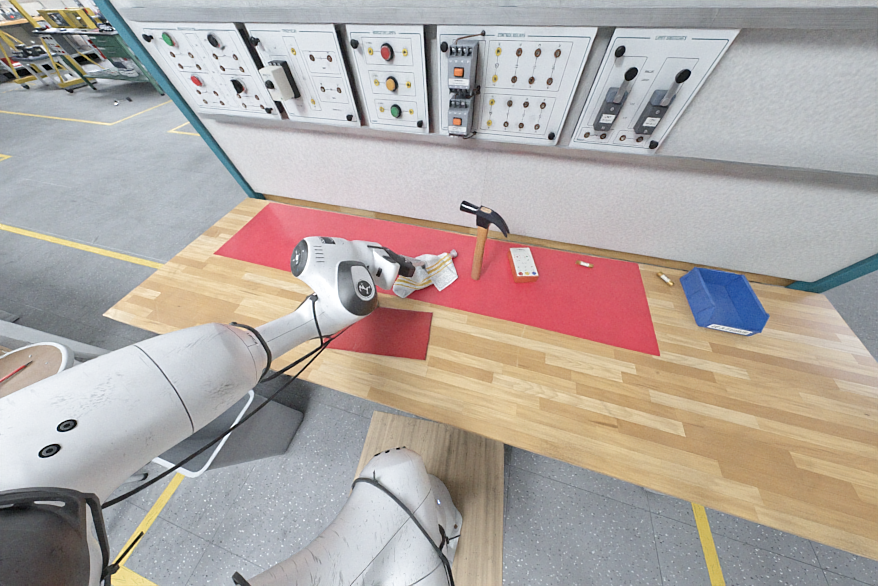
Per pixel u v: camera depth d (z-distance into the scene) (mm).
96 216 2402
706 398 550
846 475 465
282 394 1372
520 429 524
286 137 786
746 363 594
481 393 568
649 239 733
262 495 1114
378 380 592
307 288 763
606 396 558
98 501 161
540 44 442
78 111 4193
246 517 1071
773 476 467
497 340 645
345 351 637
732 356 604
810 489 455
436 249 848
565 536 1012
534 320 676
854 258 621
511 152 637
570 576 947
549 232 810
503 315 688
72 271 1972
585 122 518
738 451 491
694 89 436
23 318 1716
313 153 809
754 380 570
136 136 3513
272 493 1118
